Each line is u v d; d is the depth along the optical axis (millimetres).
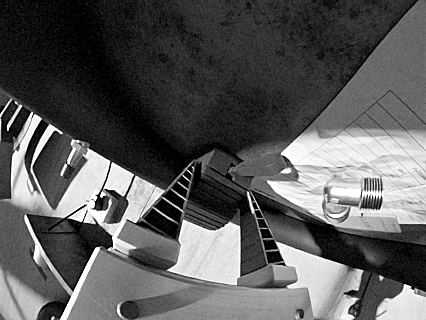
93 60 63
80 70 55
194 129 126
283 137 78
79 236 339
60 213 379
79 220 365
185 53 55
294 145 78
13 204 405
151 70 75
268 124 75
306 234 226
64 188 411
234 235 338
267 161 99
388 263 77
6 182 234
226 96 72
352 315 154
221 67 55
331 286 245
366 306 176
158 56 62
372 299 179
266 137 87
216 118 95
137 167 165
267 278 61
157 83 86
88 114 80
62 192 406
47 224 255
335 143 56
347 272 249
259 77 51
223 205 122
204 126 113
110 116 101
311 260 290
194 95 83
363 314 167
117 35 52
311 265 285
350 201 58
